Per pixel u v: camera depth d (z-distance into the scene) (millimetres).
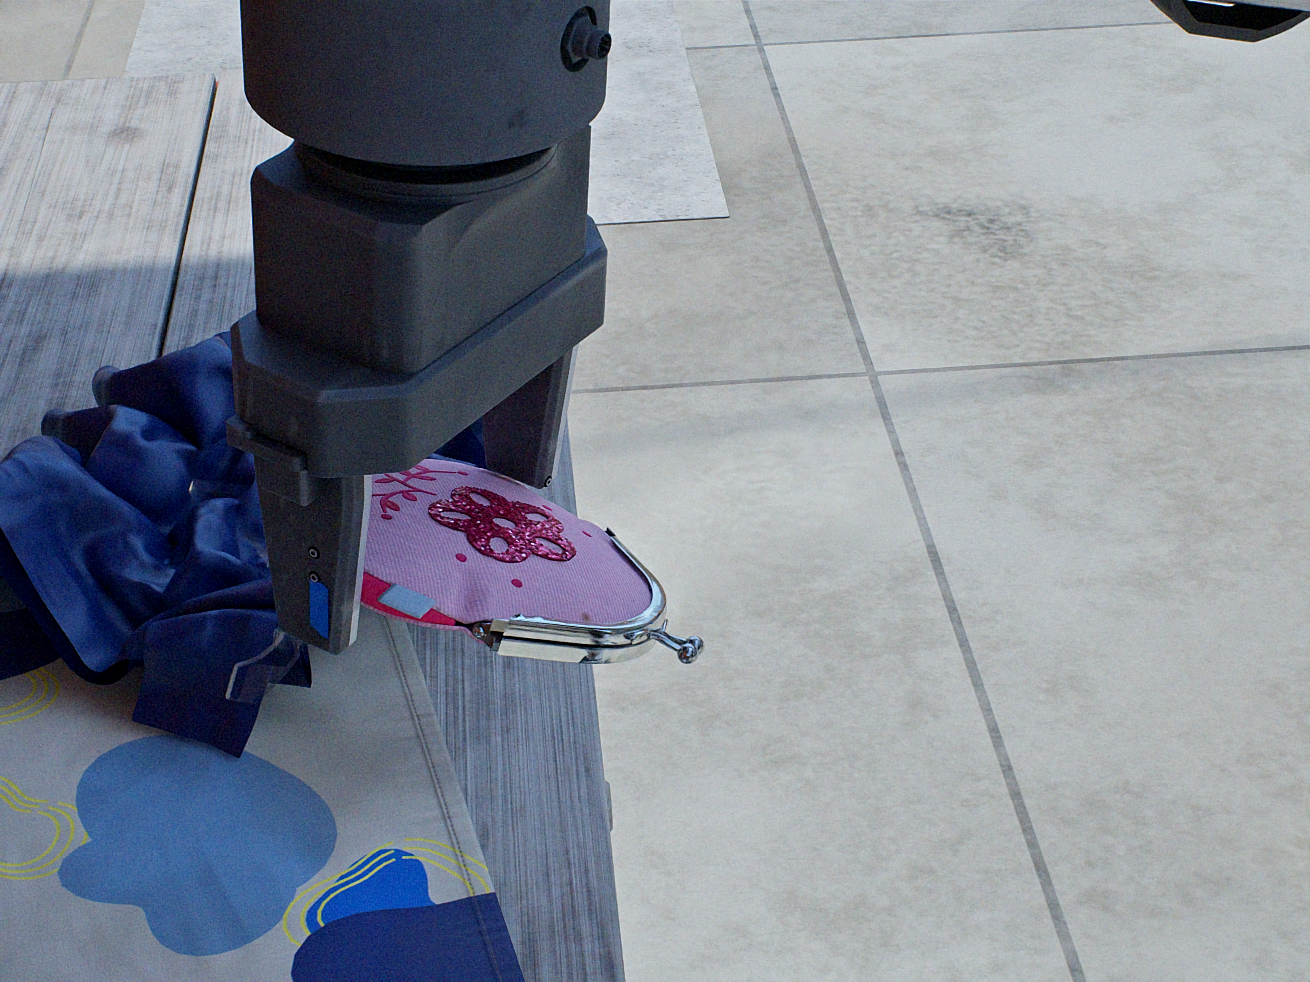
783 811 2250
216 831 926
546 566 620
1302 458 2791
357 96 519
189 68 3977
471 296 566
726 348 3068
